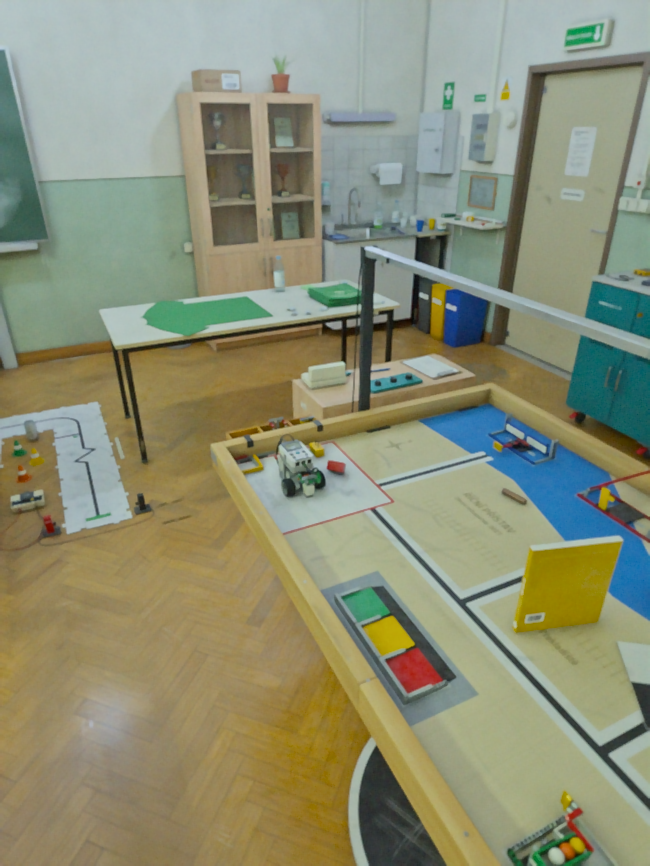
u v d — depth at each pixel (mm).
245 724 1852
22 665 2061
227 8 4220
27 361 4670
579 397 3537
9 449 3443
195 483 3102
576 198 4042
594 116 3786
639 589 1393
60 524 2790
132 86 4180
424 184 5373
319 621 1229
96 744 1795
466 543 1550
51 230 4357
